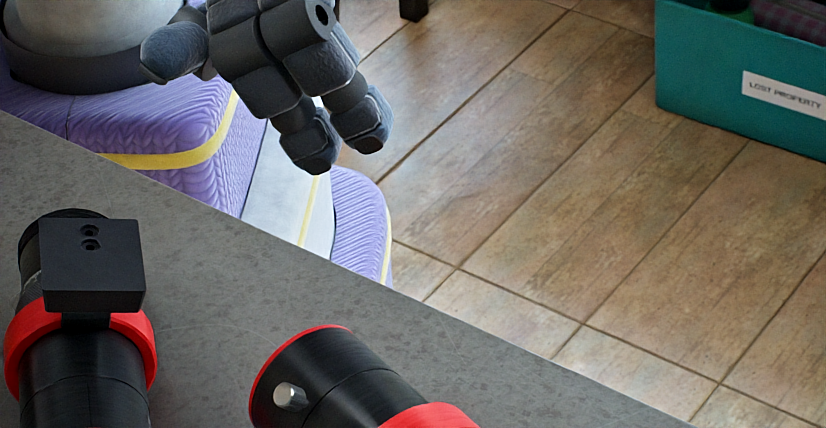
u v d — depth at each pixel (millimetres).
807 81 2125
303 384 584
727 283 2037
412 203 2170
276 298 730
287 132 555
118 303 620
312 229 1339
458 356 700
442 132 2272
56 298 614
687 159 2208
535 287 2048
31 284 675
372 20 2468
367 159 2238
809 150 2187
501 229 2127
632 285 2042
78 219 642
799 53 2107
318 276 739
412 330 712
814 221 2110
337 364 586
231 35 542
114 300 619
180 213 773
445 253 2099
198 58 554
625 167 2202
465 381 690
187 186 1203
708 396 1908
